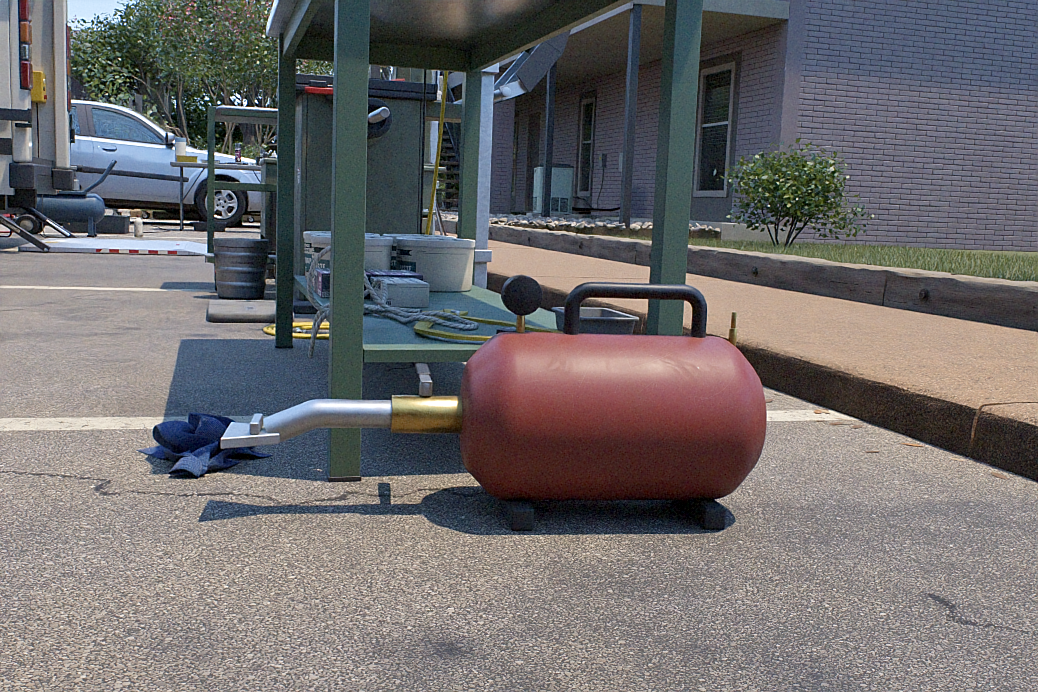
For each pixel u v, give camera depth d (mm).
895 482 1662
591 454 1308
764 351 2576
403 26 2555
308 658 939
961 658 998
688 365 1348
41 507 1348
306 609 1051
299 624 1013
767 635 1034
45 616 1007
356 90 1459
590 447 1305
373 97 3815
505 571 1184
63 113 7855
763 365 2569
